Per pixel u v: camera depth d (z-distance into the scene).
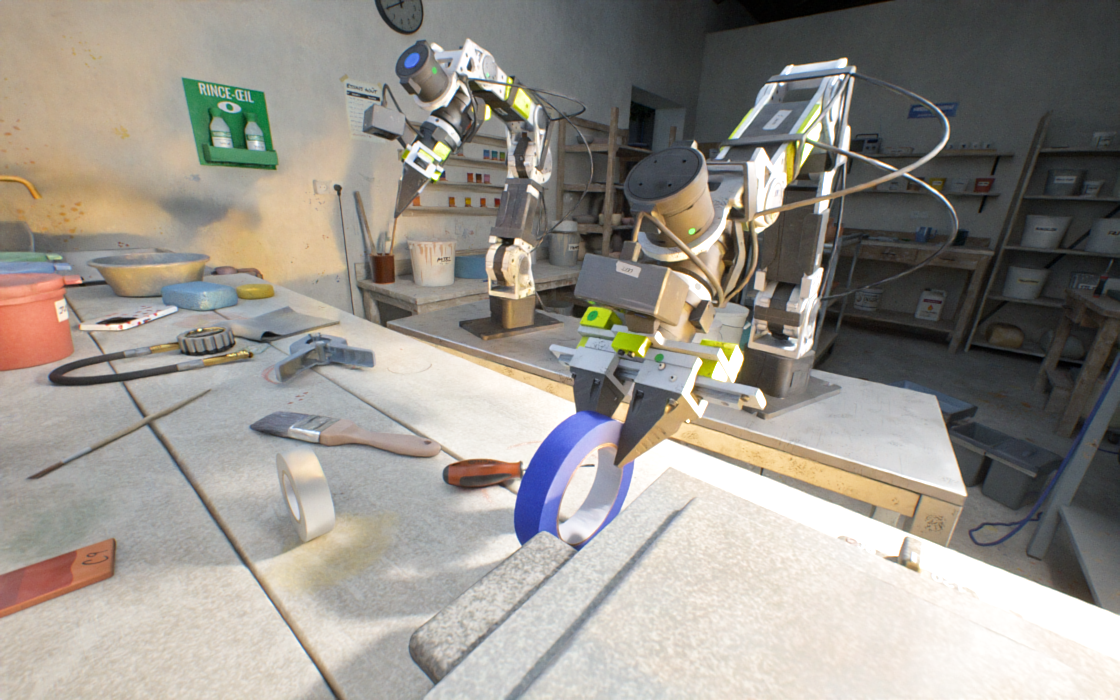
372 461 0.460
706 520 0.264
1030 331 4.007
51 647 0.266
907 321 4.136
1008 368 3.603
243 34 1.965
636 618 0.201
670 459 0.489
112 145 1.740
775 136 0.438
